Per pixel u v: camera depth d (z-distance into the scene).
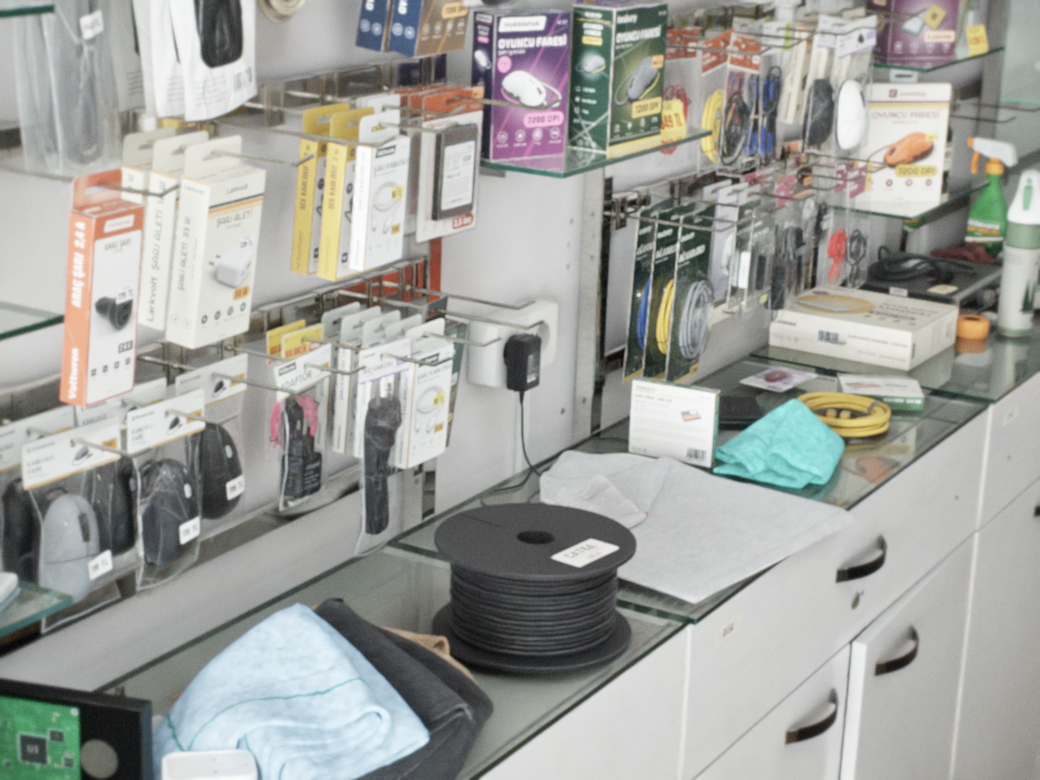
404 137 2.010
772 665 2.404
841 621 2.592
